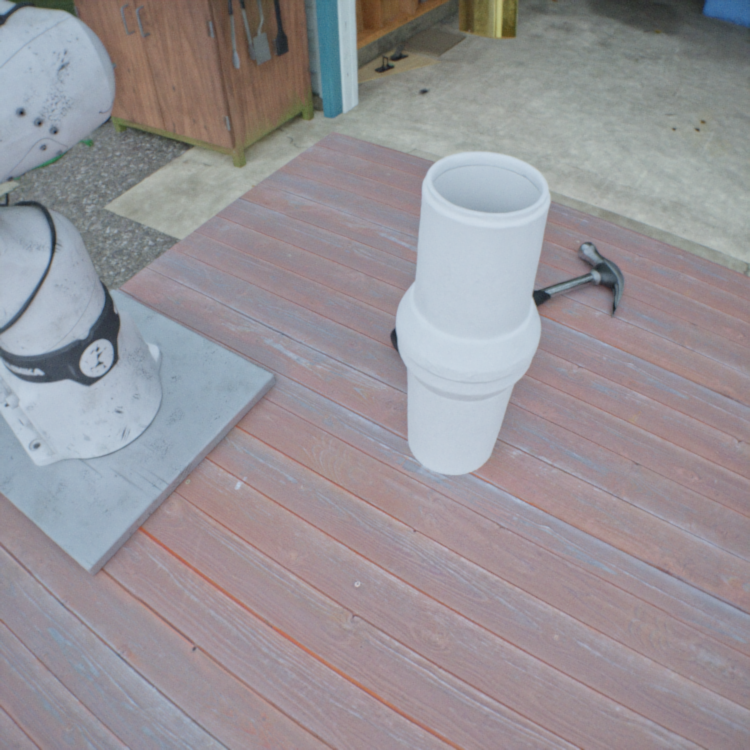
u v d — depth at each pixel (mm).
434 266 416
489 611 508
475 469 599
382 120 2715
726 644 475
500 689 465
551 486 585
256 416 649
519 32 3511
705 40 3557
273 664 483
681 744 426
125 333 590
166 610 513
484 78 3026
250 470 606
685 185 2359
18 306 457
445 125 2675
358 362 694
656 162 2475
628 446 611
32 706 456
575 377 673
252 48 2142
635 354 693
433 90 2926
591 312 739
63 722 449
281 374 686
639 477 587
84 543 537
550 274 786
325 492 588
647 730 436
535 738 439
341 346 711
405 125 2679
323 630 502
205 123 2365
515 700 459
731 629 483
